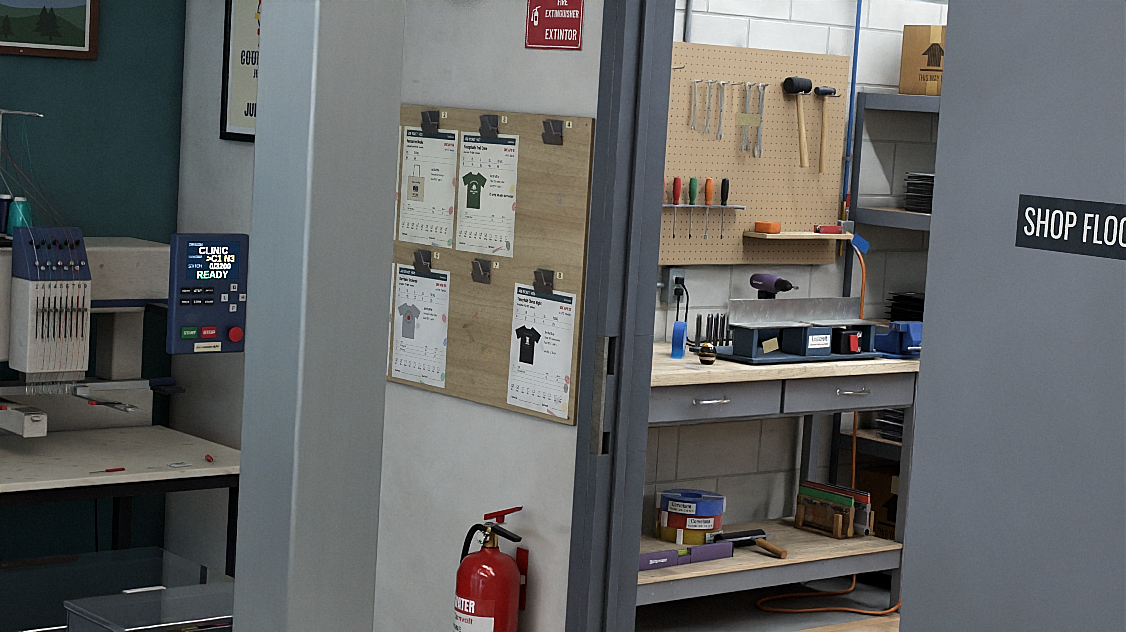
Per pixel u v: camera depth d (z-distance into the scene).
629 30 4.534
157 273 5.501
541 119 4.745
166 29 5.925
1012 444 3.651
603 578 4.675
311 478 1.577
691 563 6.843
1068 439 3.545
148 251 5.477
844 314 7.199
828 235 7.496
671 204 7.122
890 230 7.971
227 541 5.362
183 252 5.207
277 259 1.580
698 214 7.240
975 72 3.717
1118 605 3.459
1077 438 3.529
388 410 5.242
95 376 5.912
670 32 4.610
